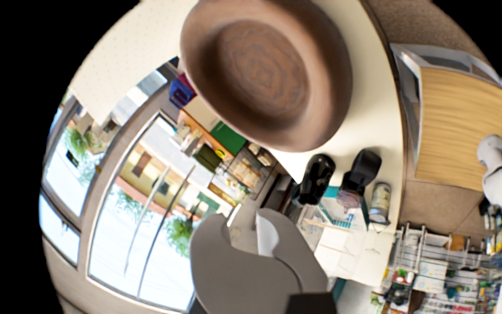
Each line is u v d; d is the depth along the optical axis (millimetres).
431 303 1148
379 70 150
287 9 64
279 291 54
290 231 96
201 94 251
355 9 62
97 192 579
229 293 51
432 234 1425
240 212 1968
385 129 255
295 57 168
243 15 82
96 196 571
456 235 1148
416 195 1198
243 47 164
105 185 656
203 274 57
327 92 166
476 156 128
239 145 1376
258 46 159
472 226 807
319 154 441
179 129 1075
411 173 1025
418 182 1047
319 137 258
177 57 710
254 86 255
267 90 256
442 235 1397
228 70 226
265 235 121
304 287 57
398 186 383
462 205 790
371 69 157
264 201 2180
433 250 1566
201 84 228
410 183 1128
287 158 559
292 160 557
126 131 751
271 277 61
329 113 199
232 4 54
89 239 479
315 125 239
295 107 278
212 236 85
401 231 1818
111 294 595
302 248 81
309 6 60
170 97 956
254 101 301
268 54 173
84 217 444
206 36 120
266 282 58
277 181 2316
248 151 1915
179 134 1020
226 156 1390
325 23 80
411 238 1589
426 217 1360
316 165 423
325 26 83
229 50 174
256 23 112
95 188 553
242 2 53
